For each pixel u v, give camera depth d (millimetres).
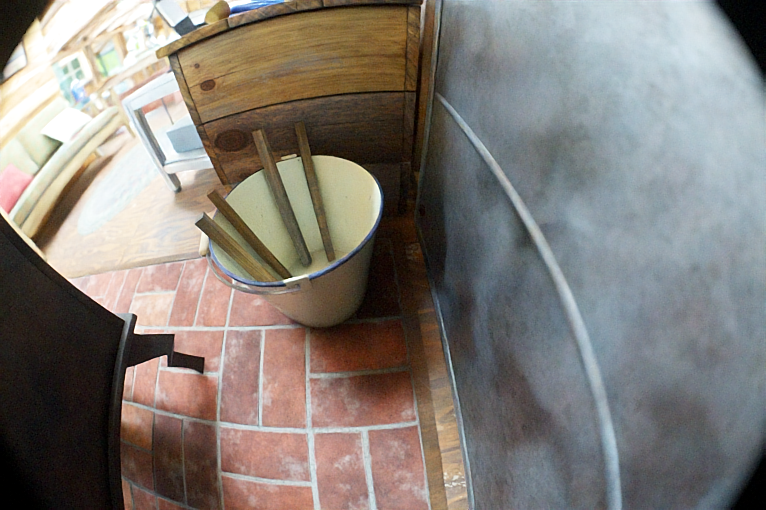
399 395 420
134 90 1330
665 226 61
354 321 504
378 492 319
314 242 570
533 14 93
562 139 117
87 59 1361
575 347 125
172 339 342
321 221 489
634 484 52
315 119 396
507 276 212
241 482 309
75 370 136
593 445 92
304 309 366
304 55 294
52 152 688
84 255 619
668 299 61
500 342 230
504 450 204
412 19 260
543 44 100
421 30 386
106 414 164
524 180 168
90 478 85
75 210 850
